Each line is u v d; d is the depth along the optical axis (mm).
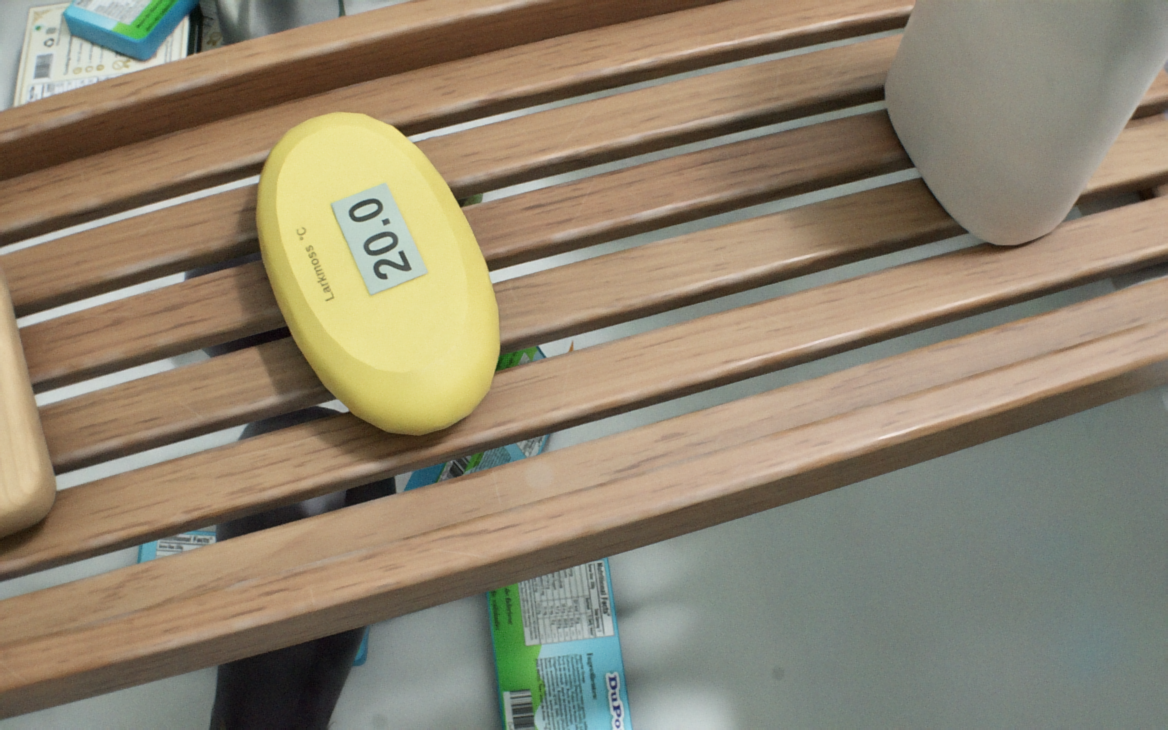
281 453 393
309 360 379
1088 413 491
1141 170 447
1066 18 329
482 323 377
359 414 375
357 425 397
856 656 750
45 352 403
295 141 397
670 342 412
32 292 412
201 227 423
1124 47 327
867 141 446
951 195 423
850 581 751
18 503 349
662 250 425
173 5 877
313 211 386
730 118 448
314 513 705
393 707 784
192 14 903
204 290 414
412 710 784
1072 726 535
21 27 974
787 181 438
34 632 367
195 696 780
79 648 344
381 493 736
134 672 357
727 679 795
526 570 379
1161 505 451
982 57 372
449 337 371
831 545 768
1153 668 466
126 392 399
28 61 881
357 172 392
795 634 795
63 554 378
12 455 353
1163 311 424
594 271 421
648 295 418
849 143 445
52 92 870
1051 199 401
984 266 427
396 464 394
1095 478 493
